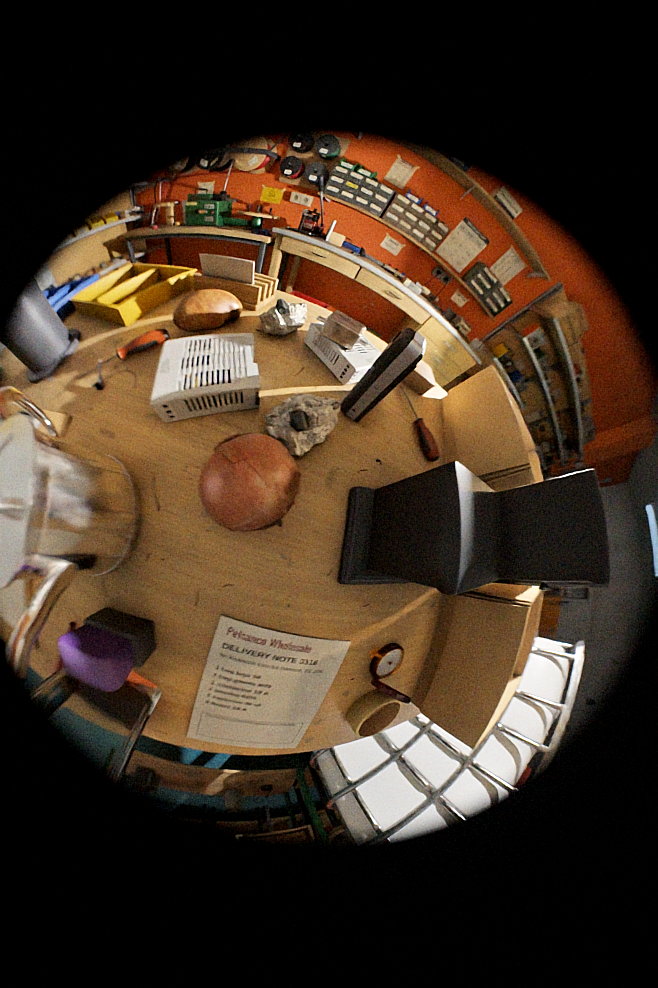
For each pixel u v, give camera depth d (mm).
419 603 206
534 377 896
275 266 643
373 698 138
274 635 135
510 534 105
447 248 423
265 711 105
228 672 108
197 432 148
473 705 86
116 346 111
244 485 89
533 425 1362
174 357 115
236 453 92
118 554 87
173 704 72
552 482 75
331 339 191
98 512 66
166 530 122
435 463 274
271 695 114
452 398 302
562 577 52
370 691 151
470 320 876
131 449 118
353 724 113
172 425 139
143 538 112
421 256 568
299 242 475
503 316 663
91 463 65
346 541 173
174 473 134
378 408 245
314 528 174
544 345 589
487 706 72
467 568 83
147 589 103
